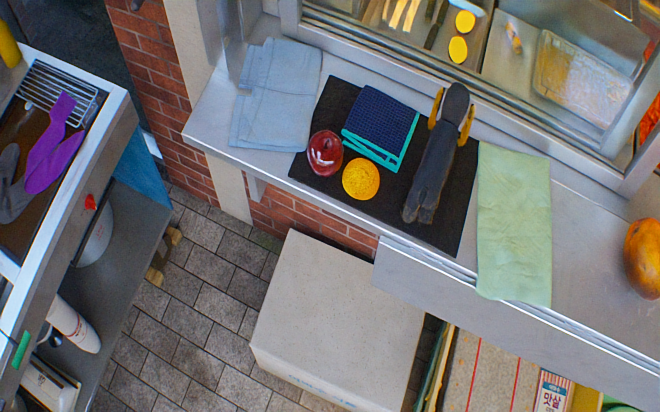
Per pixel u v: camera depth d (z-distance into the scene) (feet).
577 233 3.270
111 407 5.663
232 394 5.791
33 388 4.639
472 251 3.218
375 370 5.066
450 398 4.530
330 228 5.642
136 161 5.219
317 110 3.593
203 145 3.516
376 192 3.354
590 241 3.247
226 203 6.442
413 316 5.280
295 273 5.450
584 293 3.103
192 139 3.524
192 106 4.988
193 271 6.361
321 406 5.759
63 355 5.150
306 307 5.311
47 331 4.953
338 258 5.519
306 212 5.613
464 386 4.571
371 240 5.421
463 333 4.766
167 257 6.368
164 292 6.247
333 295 5.363
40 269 3.583
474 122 3.595
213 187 6.253
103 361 5.152
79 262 5.296
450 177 3.404
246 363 5.937
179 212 6.668
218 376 5.868
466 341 4.733
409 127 3.512
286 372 5.437
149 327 6.069
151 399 5.729
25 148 4.007
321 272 5.457
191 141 3.553
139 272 5.557
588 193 3.391
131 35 4.480
